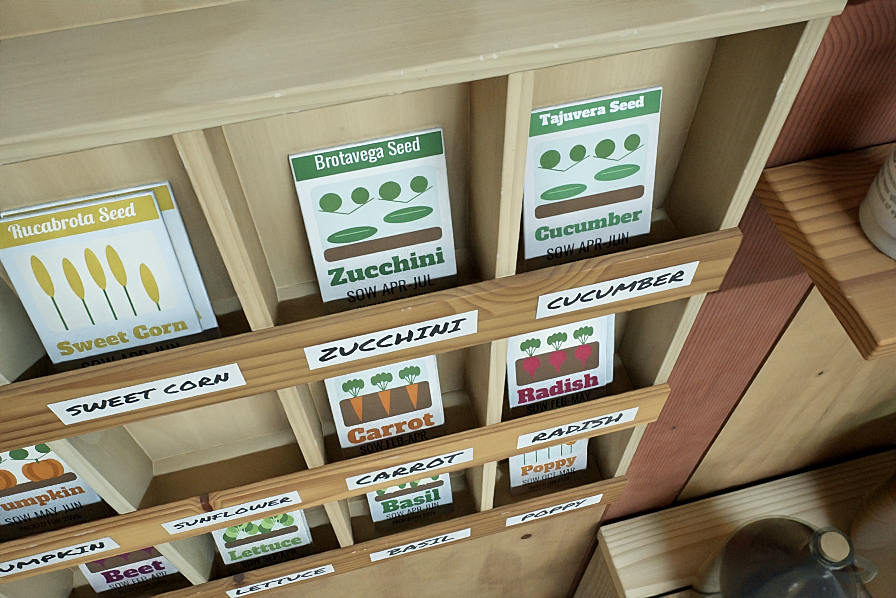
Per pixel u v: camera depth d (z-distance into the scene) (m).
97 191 0.388
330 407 0.626
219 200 0.334
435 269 0.461
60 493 0.571
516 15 0.316
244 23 0.316
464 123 0.414
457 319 0.443
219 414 0.591
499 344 0.496
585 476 0.805
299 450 0.626
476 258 0.479
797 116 0.499
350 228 0.430
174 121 0.290
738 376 0.821
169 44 0.308
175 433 0.597
